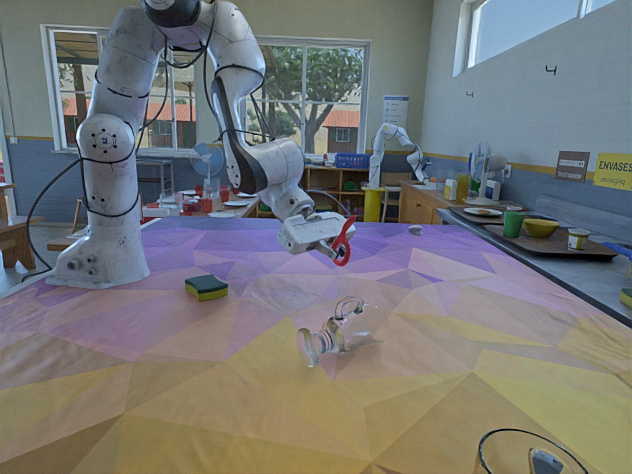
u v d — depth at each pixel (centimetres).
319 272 106.8
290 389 56.7
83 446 45.5
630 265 117.3
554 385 60.3
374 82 482.0
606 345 73.3
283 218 89.8
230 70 83.3
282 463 43.9
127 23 84.7
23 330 70.9
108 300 84.4
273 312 81.3
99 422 49.2
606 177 178.2
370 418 51.4
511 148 265.1
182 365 61.7
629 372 64.8
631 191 164.6
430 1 462.7
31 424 48.7
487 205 242.6
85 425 48.7
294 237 80.3
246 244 131.9
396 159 502.7
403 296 92.3
